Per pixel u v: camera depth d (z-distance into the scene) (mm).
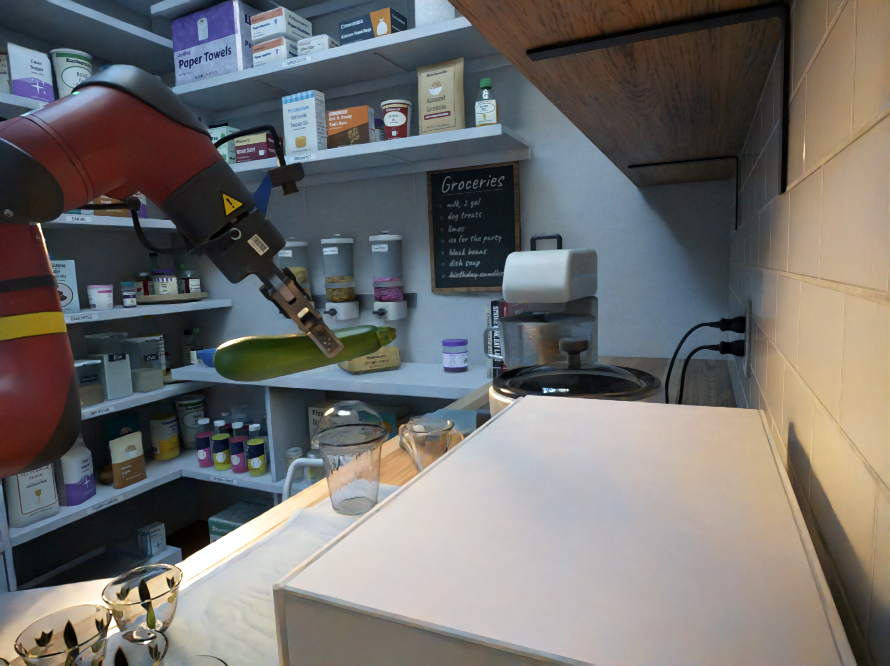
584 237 1865
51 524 1847
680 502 310
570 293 1147
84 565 2235
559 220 1893
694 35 564
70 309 1936
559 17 512
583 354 1182
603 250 1845
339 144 1912
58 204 473
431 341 2154
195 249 540
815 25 376
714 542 265
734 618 209
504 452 404
